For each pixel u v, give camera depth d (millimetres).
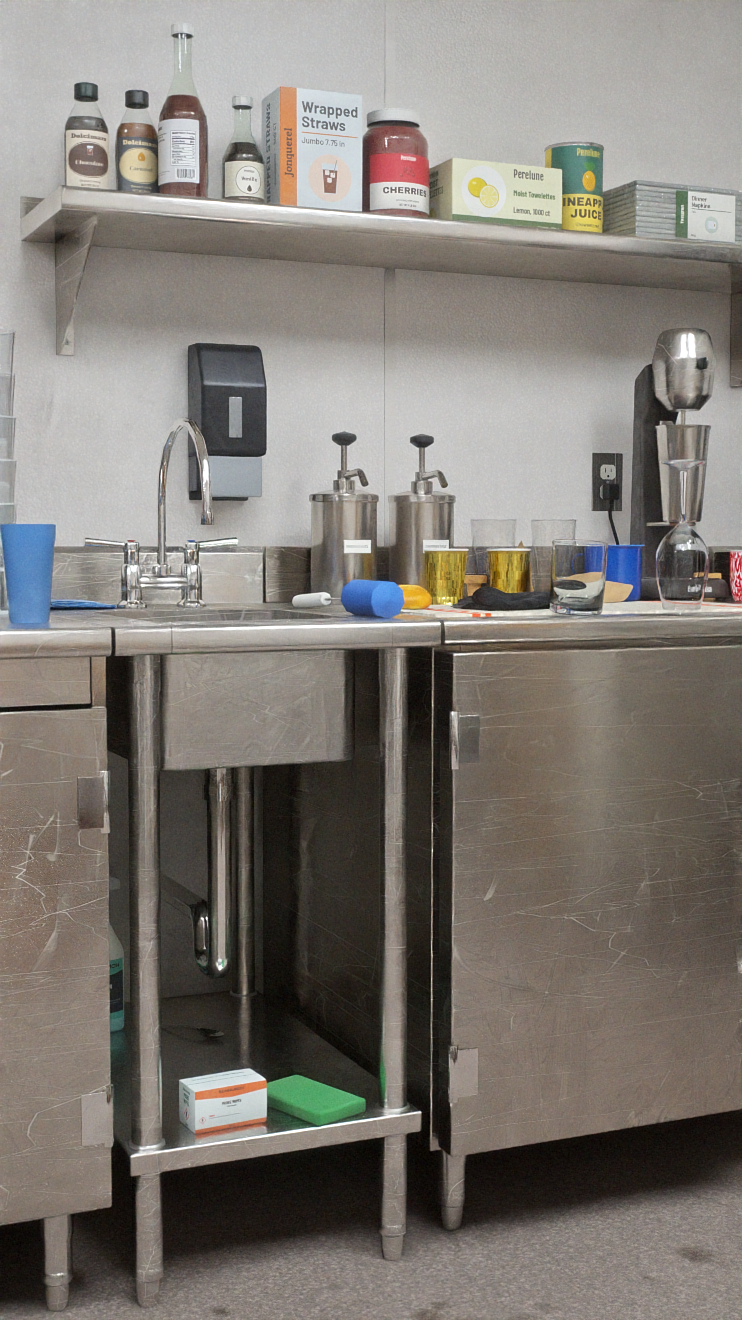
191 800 2925
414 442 2893
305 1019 2787
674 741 2398
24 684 2058
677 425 2971
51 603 2581
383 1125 2287
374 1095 2375
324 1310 2180
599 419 3211
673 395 2972
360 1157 2723
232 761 2254
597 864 2359
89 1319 2154
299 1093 2324
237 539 2929
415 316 3041
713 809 2433
